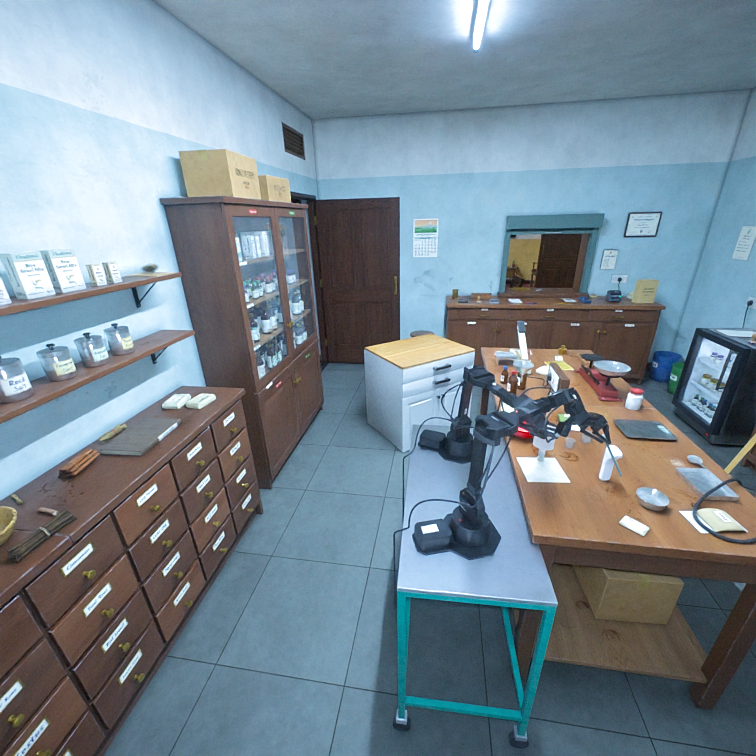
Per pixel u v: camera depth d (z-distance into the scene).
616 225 4.168
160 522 1.577
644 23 2.275
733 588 1.964
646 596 1.586
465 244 4.490
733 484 1.437
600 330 4.132
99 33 1.640
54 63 1.459
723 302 3.794
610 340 4.166
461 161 4.153
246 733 1.454
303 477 2.906
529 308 4.170
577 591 1.797
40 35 1.405
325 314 4.957
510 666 1.632
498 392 1.423
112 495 1.344
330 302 4.881
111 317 1.759
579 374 2.468
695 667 1.485
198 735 1.451
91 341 1.506
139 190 1.889
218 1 1.938
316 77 2.989
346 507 2.589
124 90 1.777
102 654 1.321
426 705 1.357
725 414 3.040
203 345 2.370
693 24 2.302
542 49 2.593
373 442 3.341
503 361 2.725
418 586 1.124
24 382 1.263
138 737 1.450
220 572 2.130
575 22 2.242
